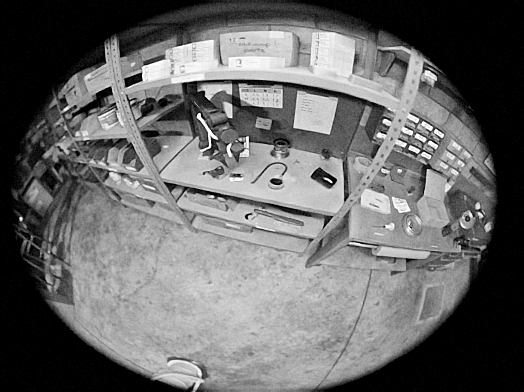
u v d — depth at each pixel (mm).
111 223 1567
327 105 716
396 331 717
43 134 1246
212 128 624
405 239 599
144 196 1201
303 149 1041
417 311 805
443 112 389
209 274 1308
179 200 1179
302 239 1375
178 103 825
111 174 1237
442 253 635
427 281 1030
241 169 919
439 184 629
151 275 1252
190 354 743
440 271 1054
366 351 642
